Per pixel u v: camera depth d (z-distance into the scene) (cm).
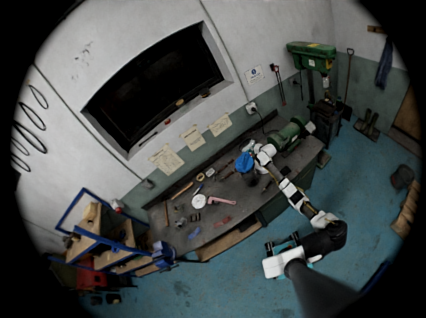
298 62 105.2
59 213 84.9
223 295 118.2
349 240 96.5
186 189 135.5
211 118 122.4
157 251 89.7
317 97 176.1
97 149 87.1
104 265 100.2
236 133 143.5
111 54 58.8
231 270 140.6
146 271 157.8
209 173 138.8
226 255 157.4
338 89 193.5
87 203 102.1
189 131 119.8
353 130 174.7
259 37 94.6
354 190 127.7
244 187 116.1
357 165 142.5
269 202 110.7
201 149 135.3
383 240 67.8
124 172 109.9
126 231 124.1
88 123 73.7
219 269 146.5
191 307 113.5
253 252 147.5
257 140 141.0
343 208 124.6
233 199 113.3
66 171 76.5
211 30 78.7
